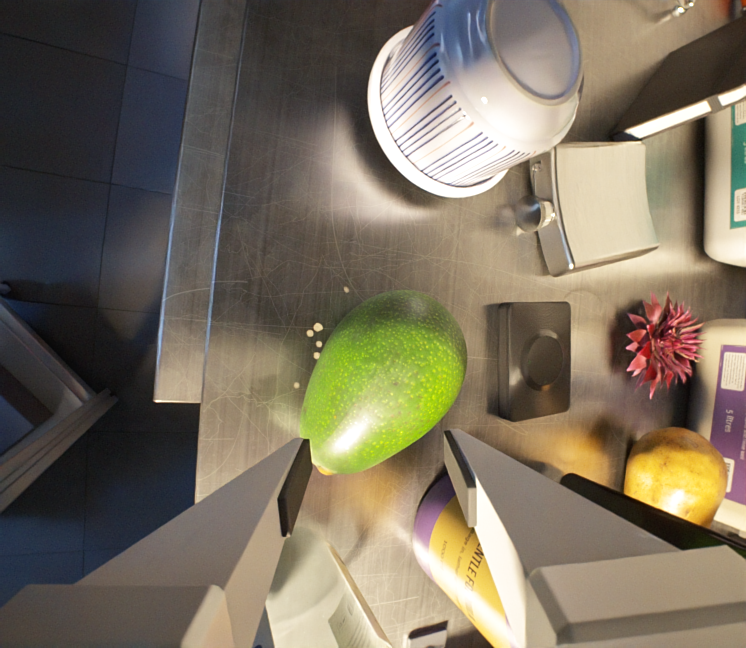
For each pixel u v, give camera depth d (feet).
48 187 2.841
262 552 0.229
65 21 2.823
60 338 2.911
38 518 2.873
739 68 0.788
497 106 0.517
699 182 1.214
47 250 2.856
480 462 0.293
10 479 1.412
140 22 3.033
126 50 3.004
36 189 2.810
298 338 0.707
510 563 0.198
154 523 3.216
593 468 1.041
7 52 2.688
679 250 1.174
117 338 3.074
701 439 0.948
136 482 3.155
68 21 2.831
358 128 0.738
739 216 1.092
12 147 2.733
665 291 1.148
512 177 0.891
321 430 0.570
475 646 0.902
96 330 3.011
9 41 2.689
